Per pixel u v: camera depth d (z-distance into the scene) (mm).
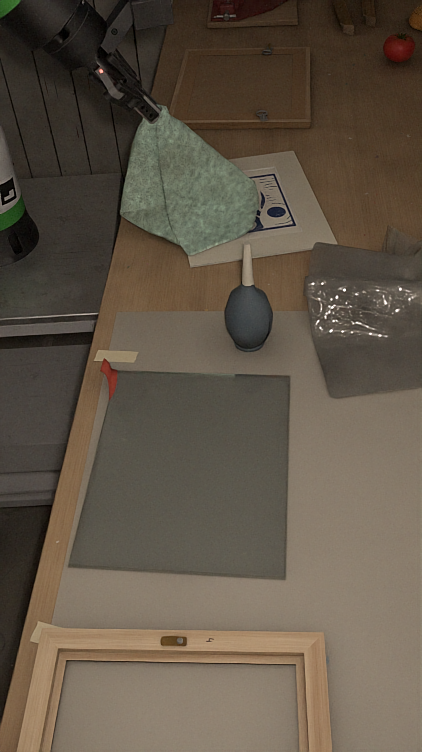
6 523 1780
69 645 627
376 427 785
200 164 996
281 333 894
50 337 2228
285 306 928
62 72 2512
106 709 601
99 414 822
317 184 1114
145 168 980
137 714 597
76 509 736
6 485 1590
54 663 617
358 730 578
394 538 693
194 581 675
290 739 577
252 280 812
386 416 795
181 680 613
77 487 755
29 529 1765
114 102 865
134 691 609
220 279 973
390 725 579
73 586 678
